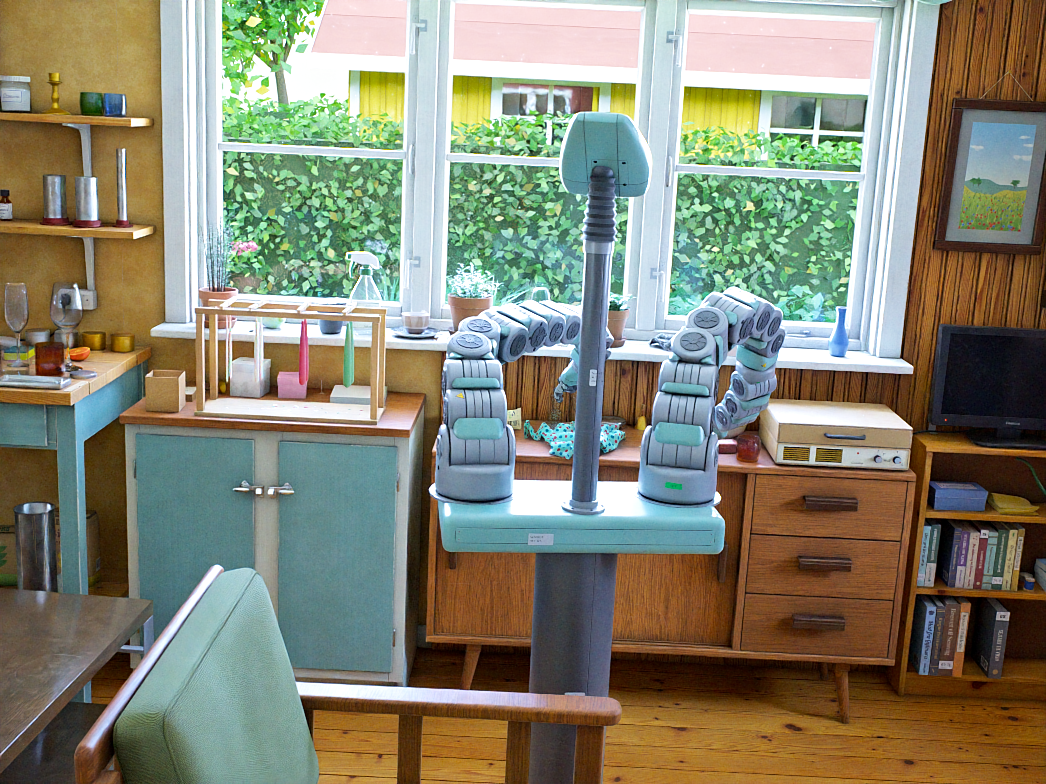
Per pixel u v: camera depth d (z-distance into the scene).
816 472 3.274
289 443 3.283
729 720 3.465
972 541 3.578
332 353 3.657
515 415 3.515
